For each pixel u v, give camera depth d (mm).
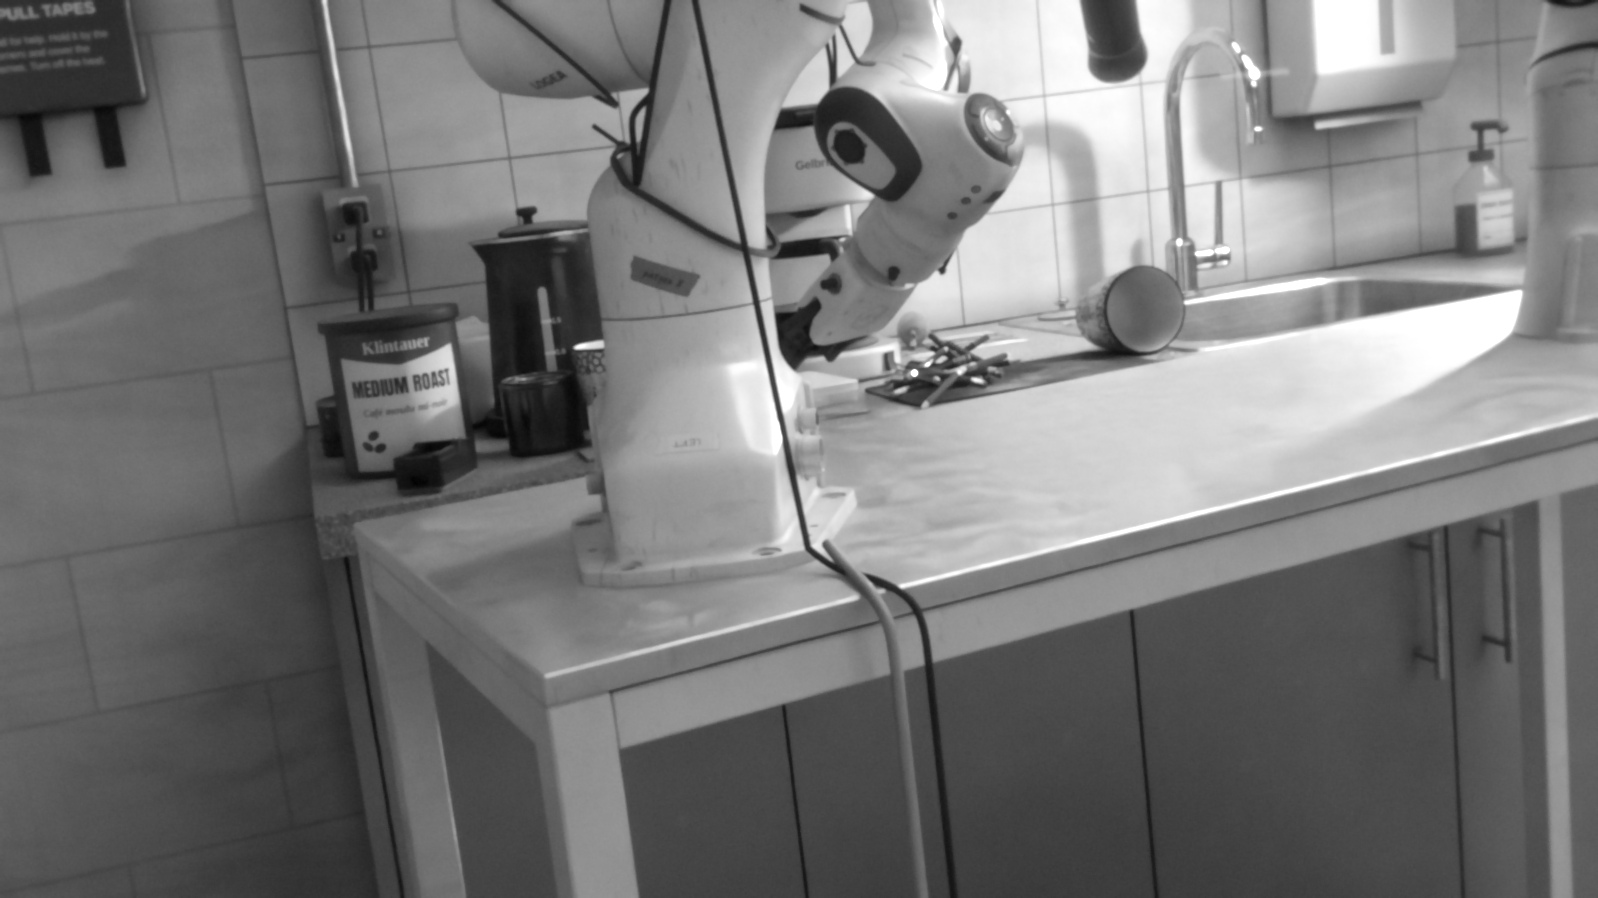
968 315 2207
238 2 1878
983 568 840
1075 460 1076
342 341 1522
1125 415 1218
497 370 1711
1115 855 1718
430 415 1537
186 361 1921
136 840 1983
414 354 1523
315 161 1928
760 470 899
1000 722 1655
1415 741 1812
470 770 1497
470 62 981
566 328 1677
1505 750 1851
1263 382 1290
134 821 1979
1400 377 1240
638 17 916
